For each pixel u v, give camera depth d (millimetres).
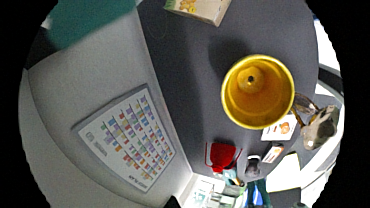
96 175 131
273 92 108
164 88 294
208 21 118
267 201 102
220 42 152
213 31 145
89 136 131
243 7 86
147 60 259
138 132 240
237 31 123
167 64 242
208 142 323
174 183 406
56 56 54
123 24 166
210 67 193
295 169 531
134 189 216
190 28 162
